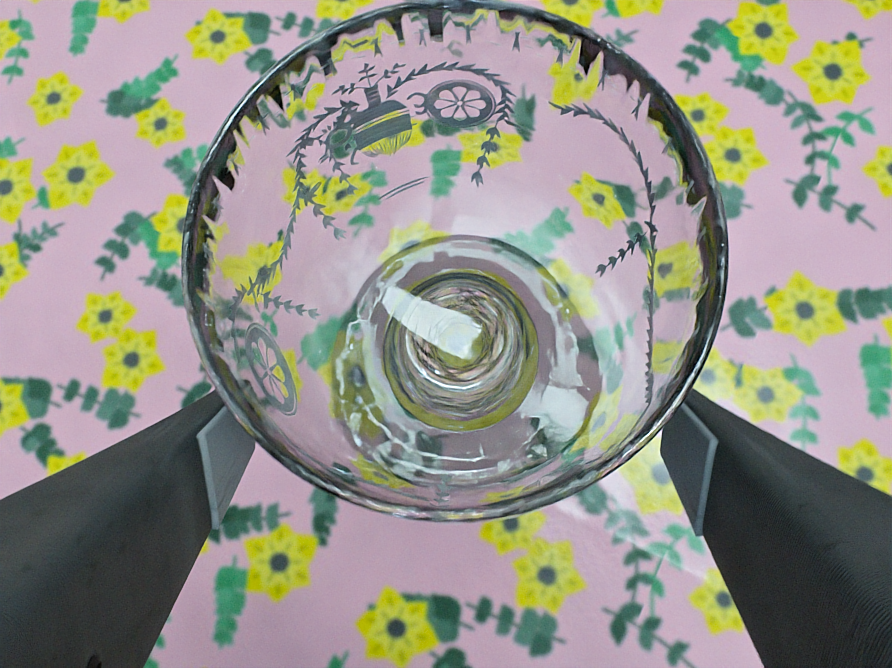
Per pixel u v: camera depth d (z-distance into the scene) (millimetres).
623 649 220
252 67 271
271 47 272
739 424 96
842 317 238
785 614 73
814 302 240
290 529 234
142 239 258
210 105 268
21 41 279
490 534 230
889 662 56
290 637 226
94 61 275
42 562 64
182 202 261
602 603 224
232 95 269
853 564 63
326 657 225
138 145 266
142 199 262
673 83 260
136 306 253
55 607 62
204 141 265
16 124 271
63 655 63
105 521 72
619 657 220
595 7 268
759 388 235
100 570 70
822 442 230
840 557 65
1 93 274
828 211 246
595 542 227
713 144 254
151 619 81
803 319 239
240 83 270
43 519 71
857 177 249
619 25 266
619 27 266
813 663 68
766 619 78
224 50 273
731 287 243
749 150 253
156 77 272
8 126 271
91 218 261
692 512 100
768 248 245
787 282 242
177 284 254
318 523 233
